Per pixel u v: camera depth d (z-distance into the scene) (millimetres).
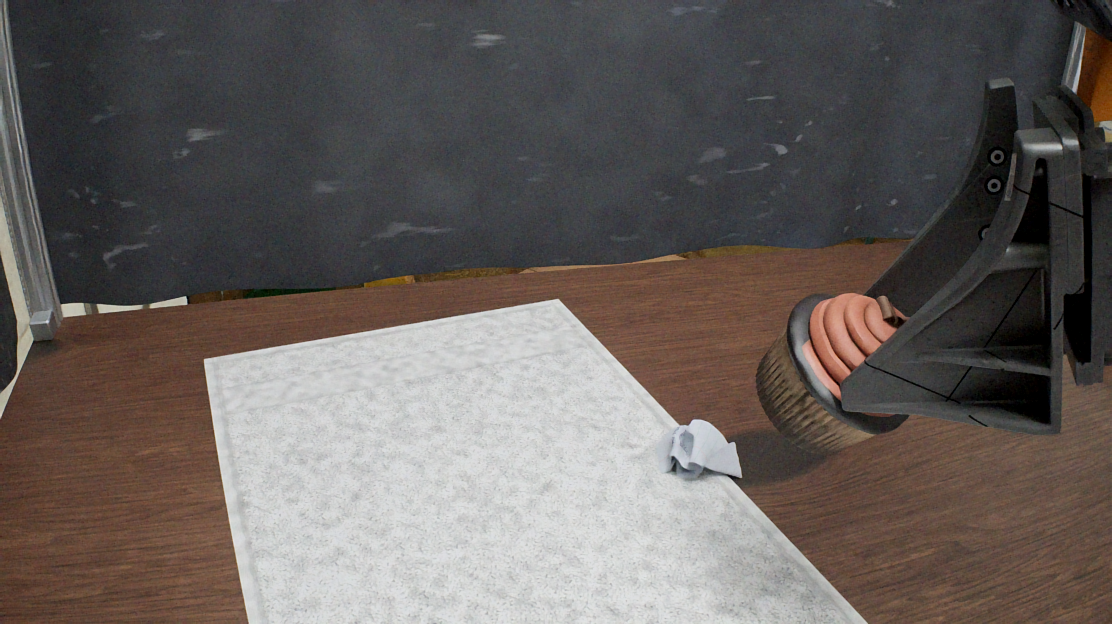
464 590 413
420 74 648
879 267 811
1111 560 441
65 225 623
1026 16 806
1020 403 266
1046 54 833
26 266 586
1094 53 239
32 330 592
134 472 476
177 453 497
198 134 620
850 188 827
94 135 588
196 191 642
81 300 657
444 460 505
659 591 419
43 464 472
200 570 413
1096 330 248
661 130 731
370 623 389
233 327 638
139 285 653
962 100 820
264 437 513
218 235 667
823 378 307
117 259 638
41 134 582
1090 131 233
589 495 484
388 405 553
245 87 615
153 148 608
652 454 522
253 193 657
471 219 731
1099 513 481
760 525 467
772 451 536
